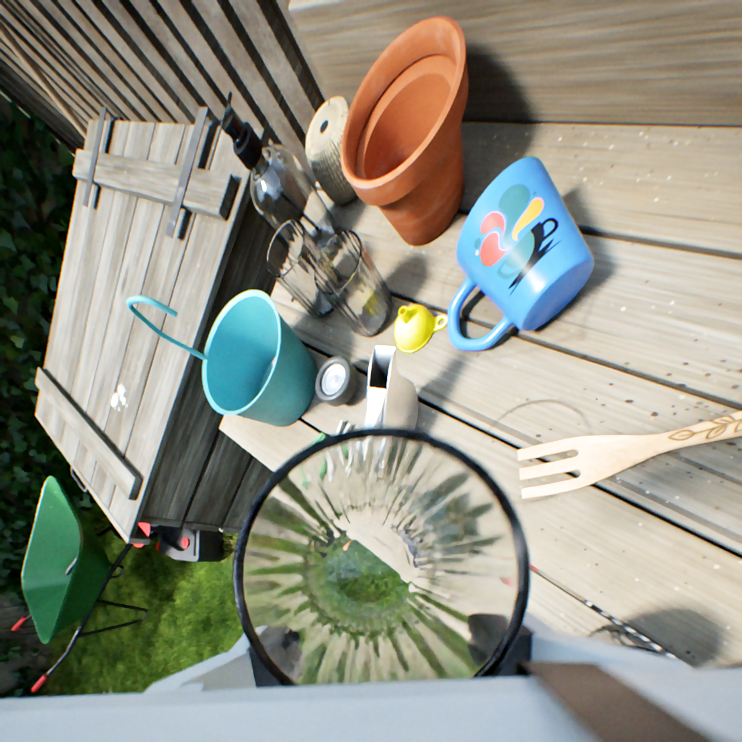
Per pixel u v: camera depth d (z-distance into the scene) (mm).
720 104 278
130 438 846
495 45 324
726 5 235
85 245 960
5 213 1627
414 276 443
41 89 1295
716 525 297
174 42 710
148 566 2328
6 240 1659
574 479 346
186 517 978
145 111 1015
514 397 382
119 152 839
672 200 308
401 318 414
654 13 255
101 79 992
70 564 2224
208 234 657
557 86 326
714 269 294
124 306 845
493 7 301
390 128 379
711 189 294
